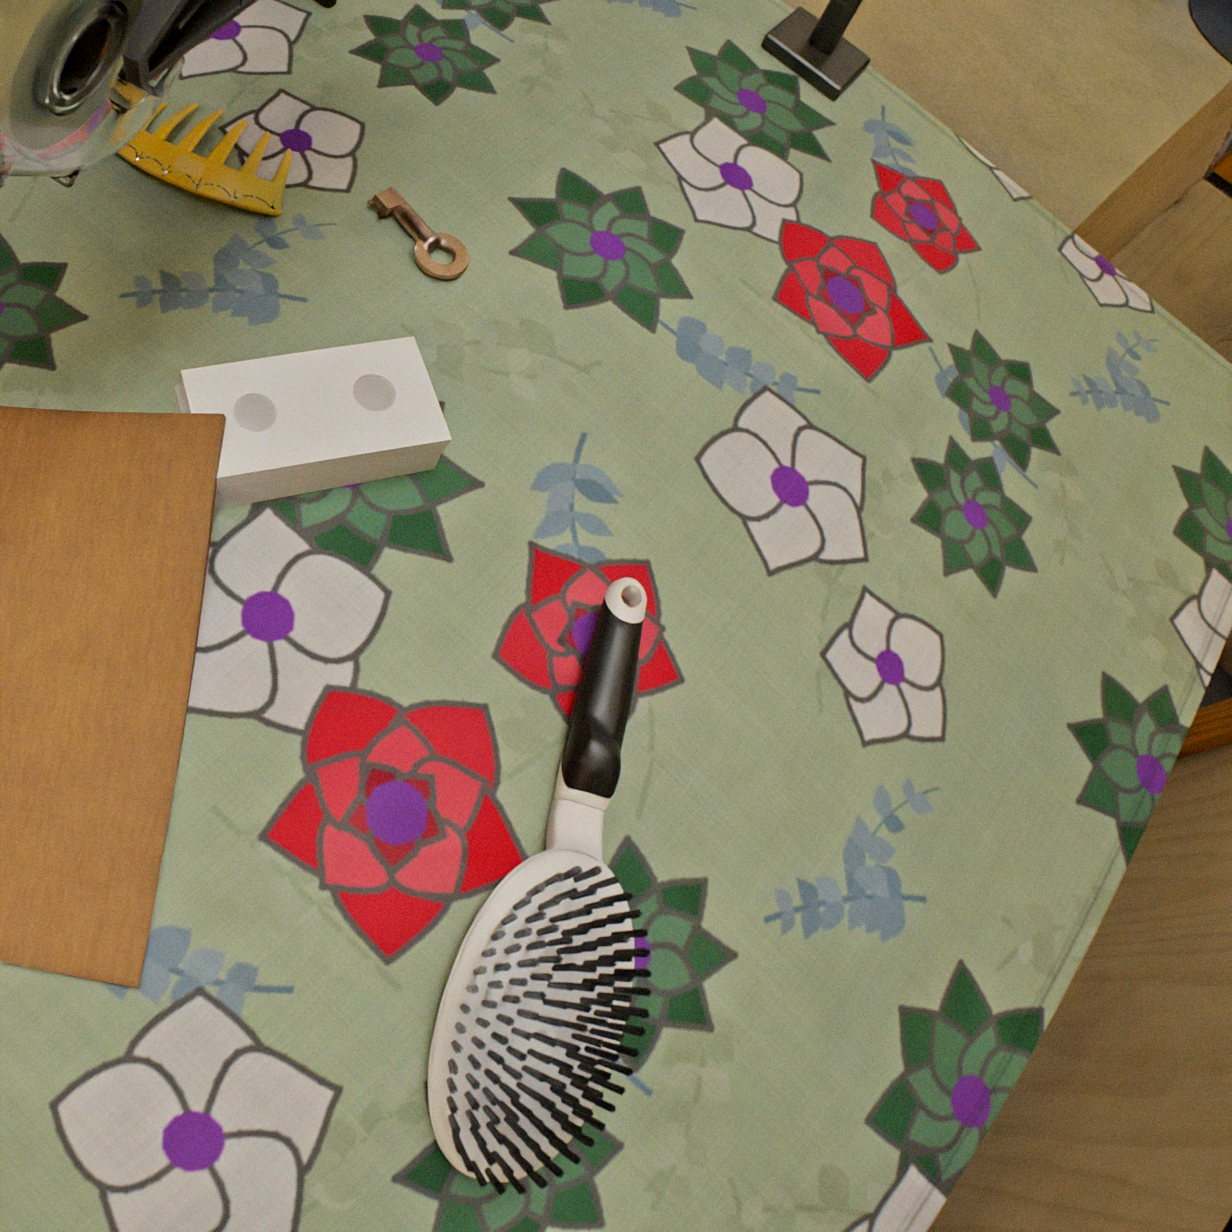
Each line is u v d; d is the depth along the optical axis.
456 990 0.358
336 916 0.384
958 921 0.371
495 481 0.458
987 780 0.395
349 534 0.448
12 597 0.431
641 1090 0.352
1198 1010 0.487
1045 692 0.411
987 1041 0.349
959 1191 0.545
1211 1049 0.460
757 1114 0.345
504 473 0.460
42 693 0.416
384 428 0.438
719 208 0.528
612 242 0.516
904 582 0.436
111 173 0.532
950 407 0.477
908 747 0.404
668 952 0.374
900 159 0.553
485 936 0.363
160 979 0.376
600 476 0.459
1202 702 1.123
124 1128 0.354
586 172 0.536
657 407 0.474
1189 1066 0.464
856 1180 0.331
